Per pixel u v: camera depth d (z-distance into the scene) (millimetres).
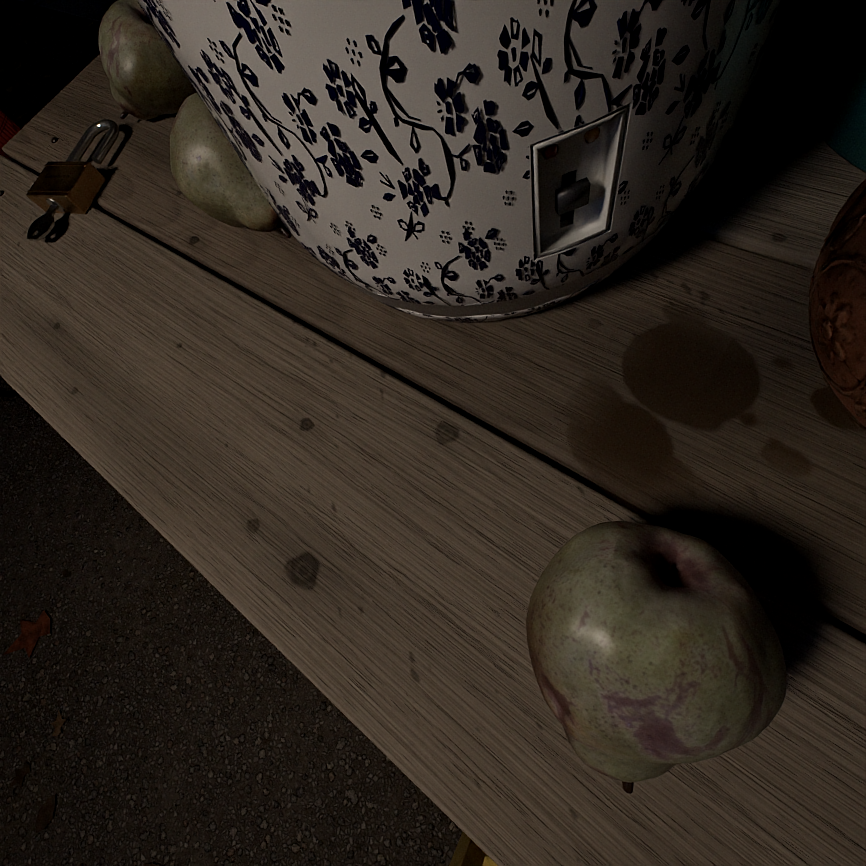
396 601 214
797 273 225
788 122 256
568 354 237
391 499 232
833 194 235
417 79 125
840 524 184
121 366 308
